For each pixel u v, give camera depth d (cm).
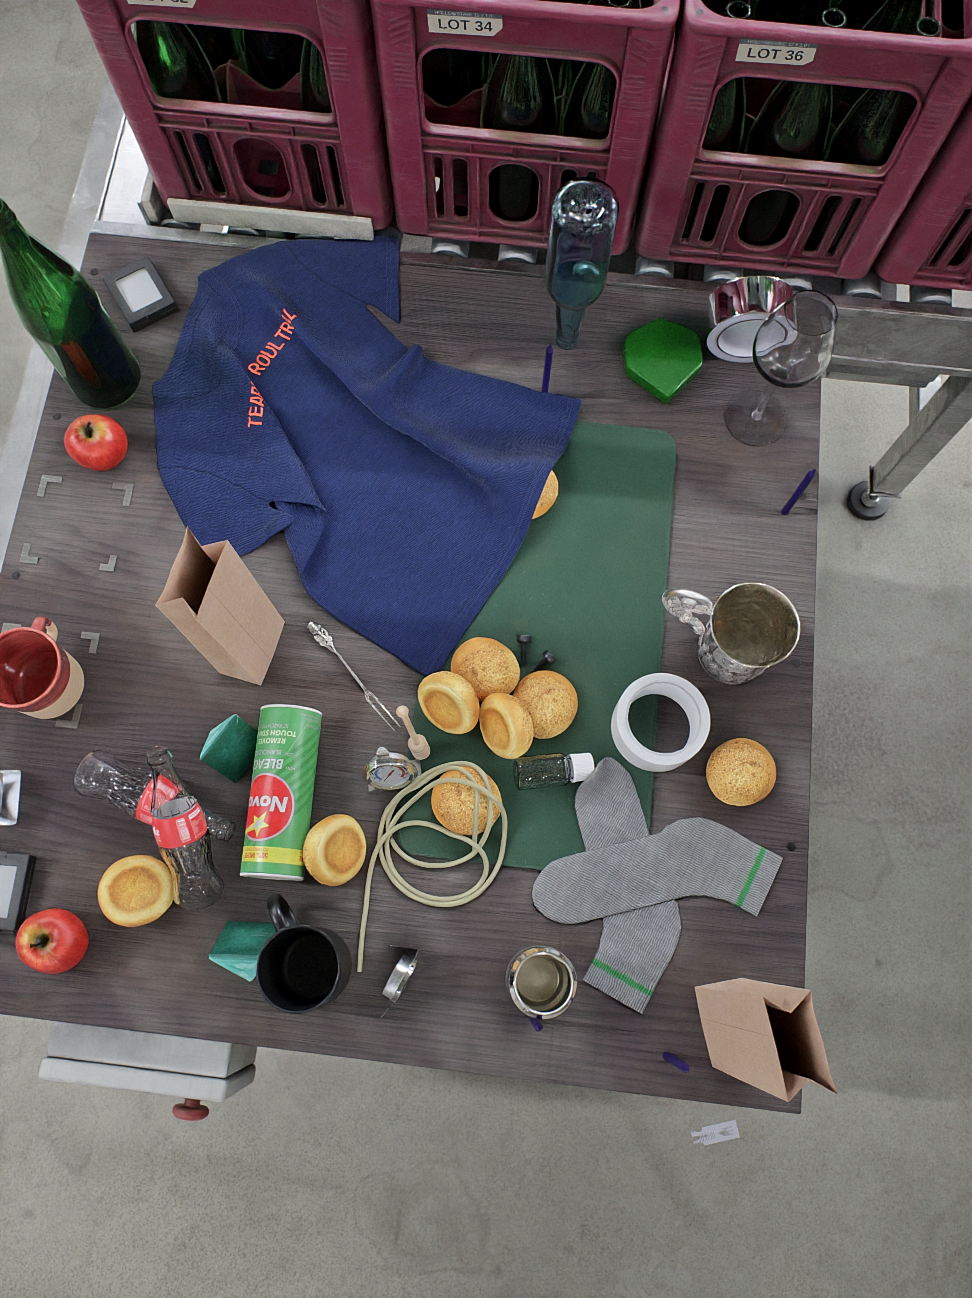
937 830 175.2
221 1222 158.4
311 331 126.6
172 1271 156.5
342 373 124.3
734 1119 162.6
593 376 126.8
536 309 129.4
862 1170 160.6
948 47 96.2
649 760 108.2
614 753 113.3
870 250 123.8
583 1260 157.0
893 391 198.6
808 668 116.5
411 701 115.3
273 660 116.6
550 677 112.8
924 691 182.0
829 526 190.8
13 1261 156.8
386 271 130.6
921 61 99.0
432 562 119.3
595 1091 163.7
